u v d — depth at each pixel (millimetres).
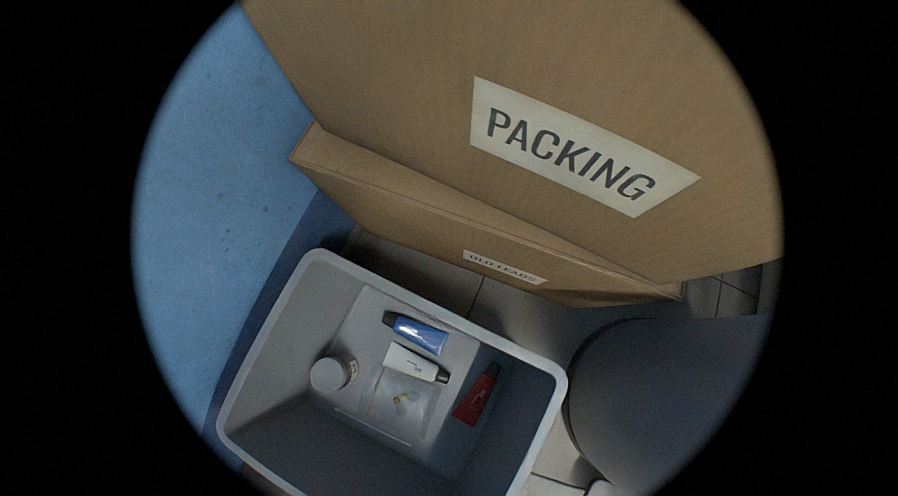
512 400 345
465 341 426
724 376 167
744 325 198
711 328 232
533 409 278
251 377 268
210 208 213
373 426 392
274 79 222
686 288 448
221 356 280
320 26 125
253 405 287
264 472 232
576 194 158
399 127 184
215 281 244
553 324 435
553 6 74
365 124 202
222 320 267
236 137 212
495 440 327
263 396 300
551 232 220
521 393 329
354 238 475
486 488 275
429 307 278
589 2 68
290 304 288
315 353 386
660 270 187
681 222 133
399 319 413
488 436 356
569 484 371
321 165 243
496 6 82
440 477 365
